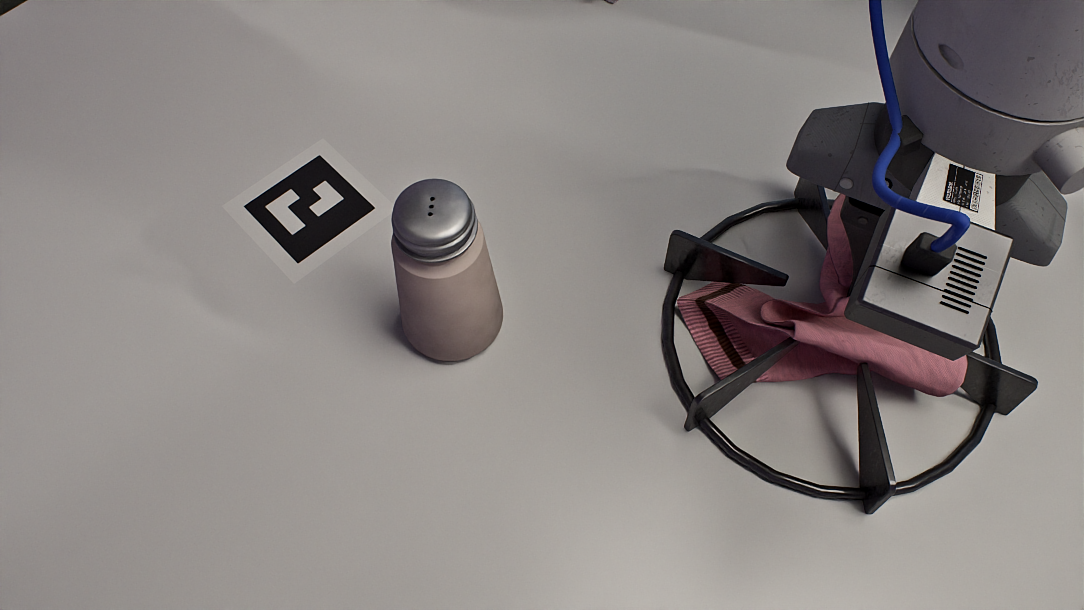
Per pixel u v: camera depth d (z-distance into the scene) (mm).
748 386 486
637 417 478
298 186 556
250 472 463
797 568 437
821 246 532
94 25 630
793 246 532
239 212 546
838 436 472
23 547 443
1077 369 490
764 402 482
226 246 534
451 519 451
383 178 559
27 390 487
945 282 292
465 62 608
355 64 608
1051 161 301
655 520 450
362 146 572
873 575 435
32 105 593
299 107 589
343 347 500
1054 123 294
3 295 518
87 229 541
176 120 584
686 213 544
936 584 432
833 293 454
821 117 386
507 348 499
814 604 428
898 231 298
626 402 482
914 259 286
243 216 545
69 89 599
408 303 454
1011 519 448
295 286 520
